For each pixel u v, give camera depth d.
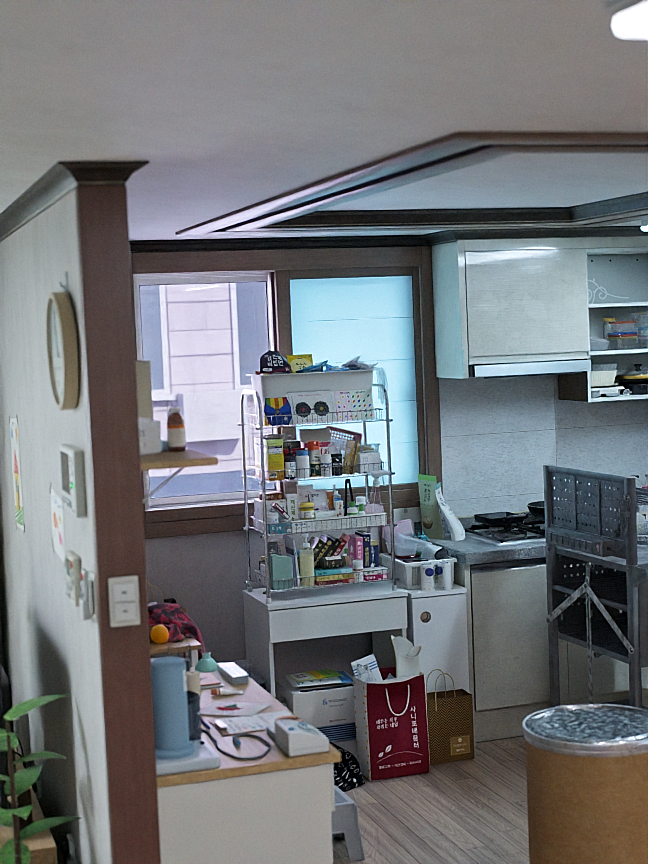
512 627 6.154
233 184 3.920
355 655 6.553
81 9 1.752
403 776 5.762
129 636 3.406
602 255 6.805
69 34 1.894
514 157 3.988
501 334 6.343
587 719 4.171
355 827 4.880
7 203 4.195
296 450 5.899
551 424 6.794
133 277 6.130
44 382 4.164
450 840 5.039
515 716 6.244
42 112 2.537
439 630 6.023
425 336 6.551
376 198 5.100
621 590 5.864
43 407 4.223
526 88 2.493
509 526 6.413
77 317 3.480
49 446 4.147
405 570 6.060
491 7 1.836
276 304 6.350
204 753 3.595
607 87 2.519
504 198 5.321
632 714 4.204
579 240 6.438
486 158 3.430
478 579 6.089
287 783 3.627
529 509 6.565
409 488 6.598
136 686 3.418
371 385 6.045
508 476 6.738
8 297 4.961
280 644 6.435
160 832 3.529
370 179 3.811
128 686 3.412
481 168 4.240
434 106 2.657
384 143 3.169
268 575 5.831
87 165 3.272
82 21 1.819
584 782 3.939
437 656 6.027
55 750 4.477
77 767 4.003
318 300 6.418
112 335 3.352
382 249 6.460
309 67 2.206
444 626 6.030
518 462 6.751
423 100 2.580
